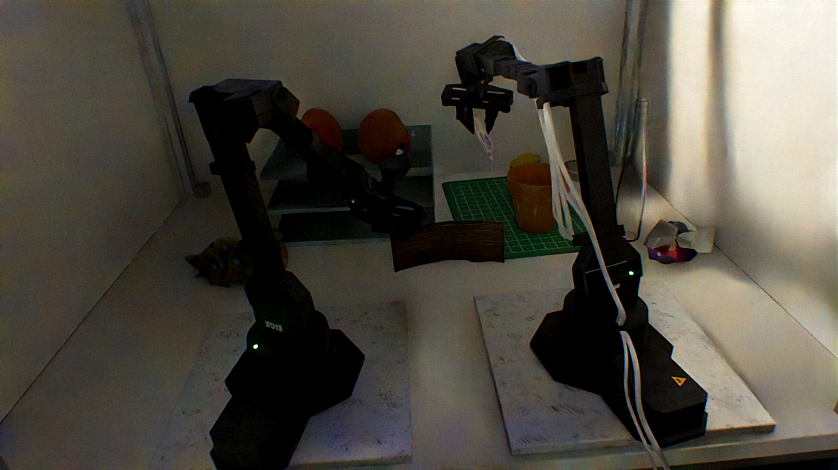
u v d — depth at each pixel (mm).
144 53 1375
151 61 1394
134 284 1164
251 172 667
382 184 966
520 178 1273
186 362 921
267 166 1241
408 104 1502
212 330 970
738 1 991
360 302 1046
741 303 958
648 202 1345
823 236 829
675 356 827
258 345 792
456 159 1582
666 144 1324
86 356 953
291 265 1190
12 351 857
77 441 777
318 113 1237
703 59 1127
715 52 1081
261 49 1420
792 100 873
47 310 951
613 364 745
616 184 1455
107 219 1169
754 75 965
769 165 945
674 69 1253
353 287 1095
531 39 1431
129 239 1257
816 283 851
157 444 743
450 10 1391
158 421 803
